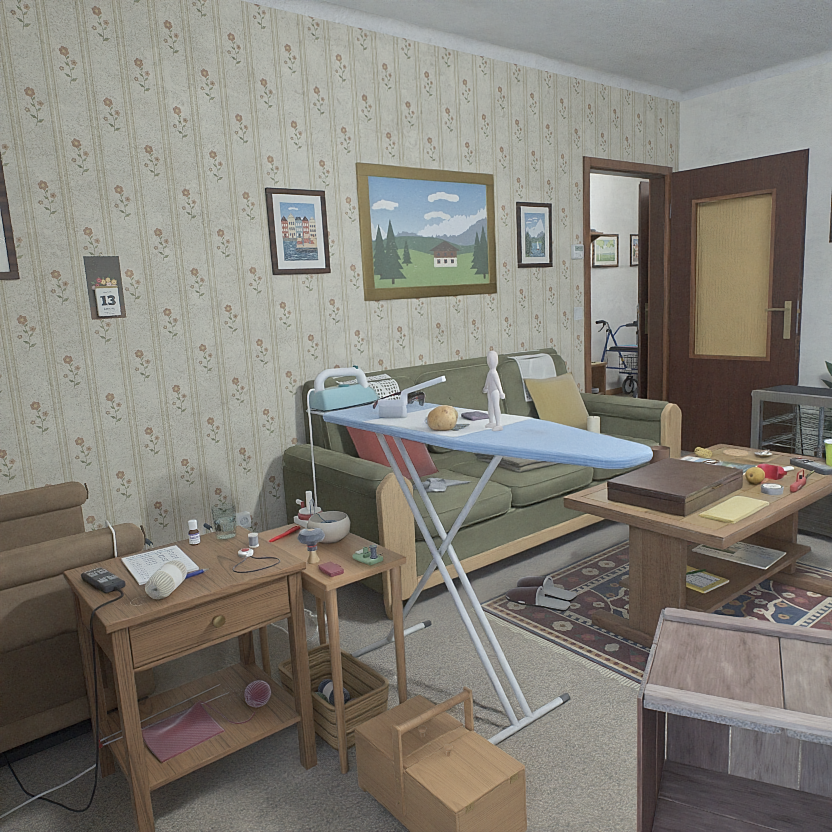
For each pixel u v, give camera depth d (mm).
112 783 1883
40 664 1870
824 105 4227
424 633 2619
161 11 2702
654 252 5076
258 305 3088
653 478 2405
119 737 1804
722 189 4625
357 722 1965
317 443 3188
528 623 2640
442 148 3642
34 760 1996
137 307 2765
